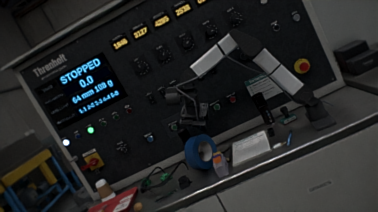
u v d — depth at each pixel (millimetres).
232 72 1290
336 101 1176
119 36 1285
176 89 1076
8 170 4219
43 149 5127
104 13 1253
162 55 1272
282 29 1242
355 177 977
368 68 1306
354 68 1314
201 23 1254
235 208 1024
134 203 1198
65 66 1326
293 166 981
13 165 4316
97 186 1332
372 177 974
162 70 1306
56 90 1346
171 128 1356
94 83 1329
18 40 11249
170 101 1084
